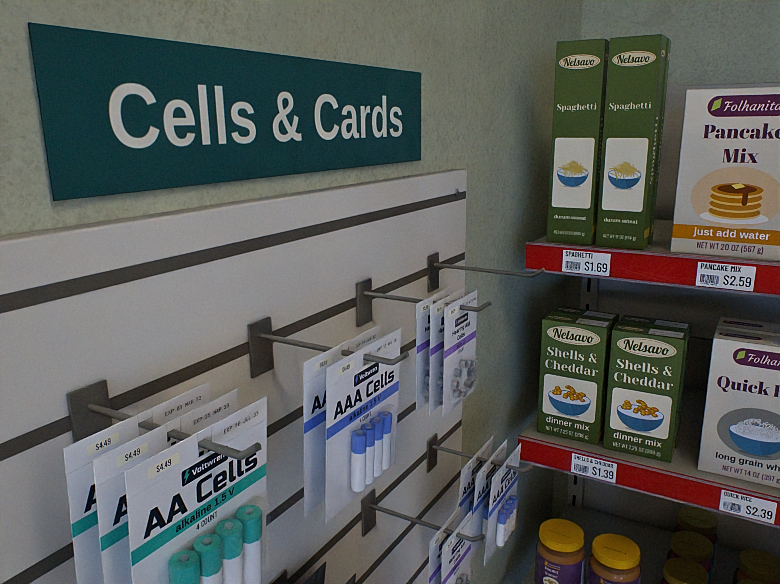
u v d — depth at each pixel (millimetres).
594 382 921
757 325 875
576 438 954
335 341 576
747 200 772
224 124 447
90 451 316
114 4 371
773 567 952
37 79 332
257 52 466
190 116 420
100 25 365
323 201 535
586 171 860
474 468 748
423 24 678
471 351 587
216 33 438
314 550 587
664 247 862
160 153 403
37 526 349
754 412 822
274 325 500
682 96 1050
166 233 400
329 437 415
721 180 781
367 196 592
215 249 437
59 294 344
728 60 1066
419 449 754
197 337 433
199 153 430
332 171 571
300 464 552
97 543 331
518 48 919
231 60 445
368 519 663
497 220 929
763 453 827
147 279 392
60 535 362
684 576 935
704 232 804
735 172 772
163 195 417
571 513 1279
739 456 843
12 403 329
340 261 567
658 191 1101
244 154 467
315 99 529
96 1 361
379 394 464
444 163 760
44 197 349
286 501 541
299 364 534
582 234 882
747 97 748
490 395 993
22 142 335
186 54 411
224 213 440
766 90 737
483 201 876
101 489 299
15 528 339
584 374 926
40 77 333
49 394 346
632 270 827
